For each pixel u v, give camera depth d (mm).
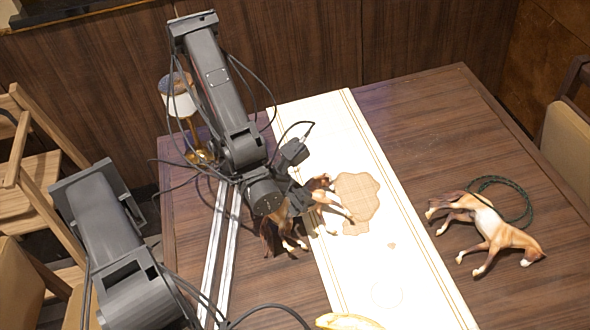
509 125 1200
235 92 864
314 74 1918
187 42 852
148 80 1772
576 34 1634
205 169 1193
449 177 1114
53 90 1716
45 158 1732
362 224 1056
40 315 1876
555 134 1203
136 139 1949
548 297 893
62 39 1594
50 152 1751
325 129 1276
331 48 1851
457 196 1032
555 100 1233
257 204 874
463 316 889
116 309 441
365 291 948
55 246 2099
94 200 580
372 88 1366
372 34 1847
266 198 873
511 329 863
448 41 1951
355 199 1105
